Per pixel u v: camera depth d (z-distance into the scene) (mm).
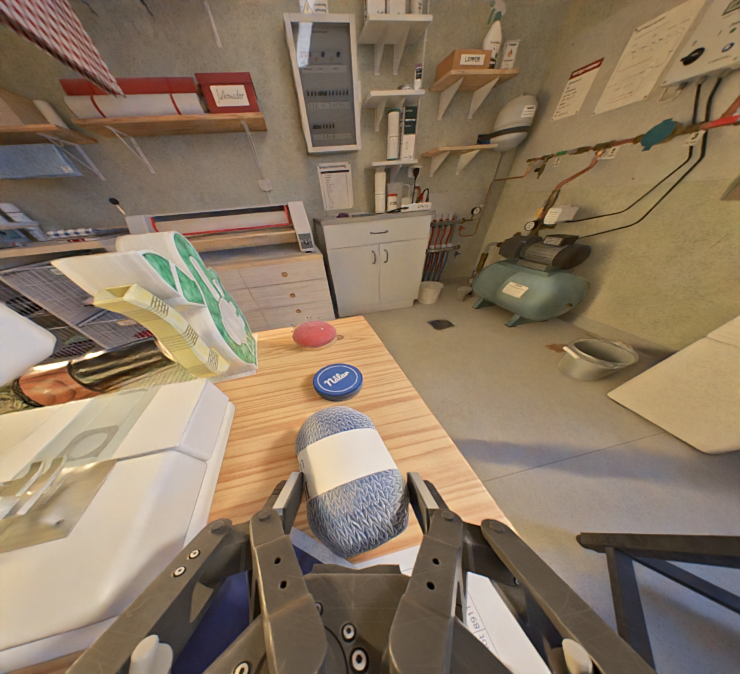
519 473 701
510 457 745
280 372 288
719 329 607
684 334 986
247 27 905
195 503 140
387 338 1440
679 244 932
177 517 124
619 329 1196
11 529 105
